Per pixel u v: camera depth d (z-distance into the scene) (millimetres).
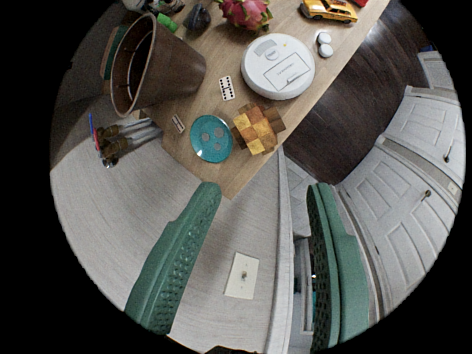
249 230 287
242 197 377
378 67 656
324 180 1379
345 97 947
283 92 168
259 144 166
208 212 57
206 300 84
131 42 58
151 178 214
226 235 238
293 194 1531
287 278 189
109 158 129
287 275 197
